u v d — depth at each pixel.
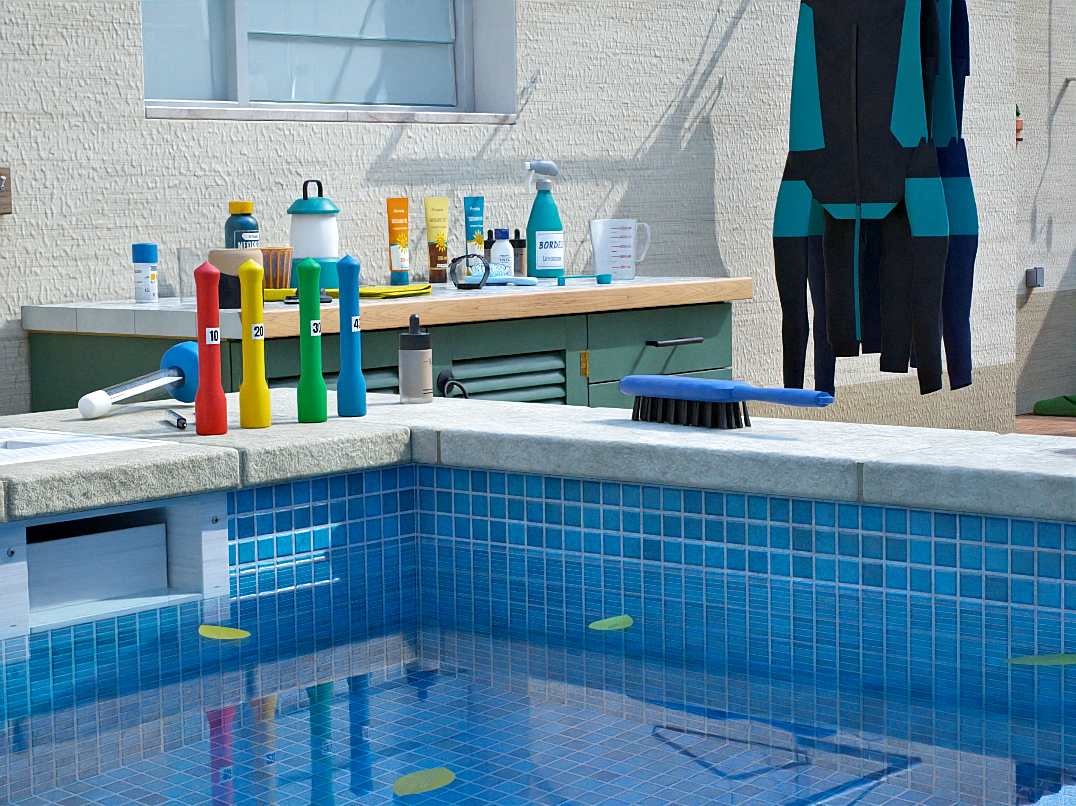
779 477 2.066
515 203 4.843
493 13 4.855
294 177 4.360
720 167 5.387
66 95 3.950
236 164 4.249
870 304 5.445
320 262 4.228
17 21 3.867
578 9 4.970
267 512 2.255
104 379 3.775
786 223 5.358
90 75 3.987
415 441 2.364
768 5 5.503
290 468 2.235
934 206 5.103
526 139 4.860
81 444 2.236
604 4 5.036
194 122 4.168
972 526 1.974
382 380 3.804
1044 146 10.500
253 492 2.240
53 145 3.934
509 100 4.845
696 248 5.330
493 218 4.793
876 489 1.999
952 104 5.215
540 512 2.299
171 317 3.628
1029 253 10.441
